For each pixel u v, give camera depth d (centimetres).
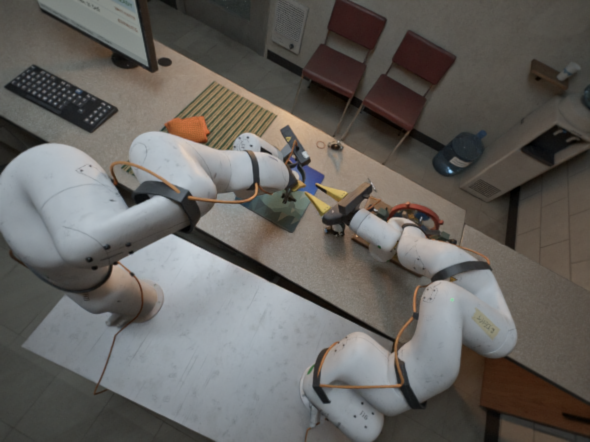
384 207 107.9
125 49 96.5
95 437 132.3
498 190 234.6
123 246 32.1
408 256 61.4
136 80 112.0
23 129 94.2
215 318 81.2
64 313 74.1
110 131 99.6
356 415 50.9
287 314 85.9
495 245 114.2
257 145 61.1
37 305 149.7
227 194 98.6
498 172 221.2
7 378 134.7
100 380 69.4
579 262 170.3
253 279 88.3
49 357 69.5
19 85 98.2
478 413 173.3
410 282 98.8
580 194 194.1
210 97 115.7
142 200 37.7
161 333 76.7
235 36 271.6
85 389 139.0
